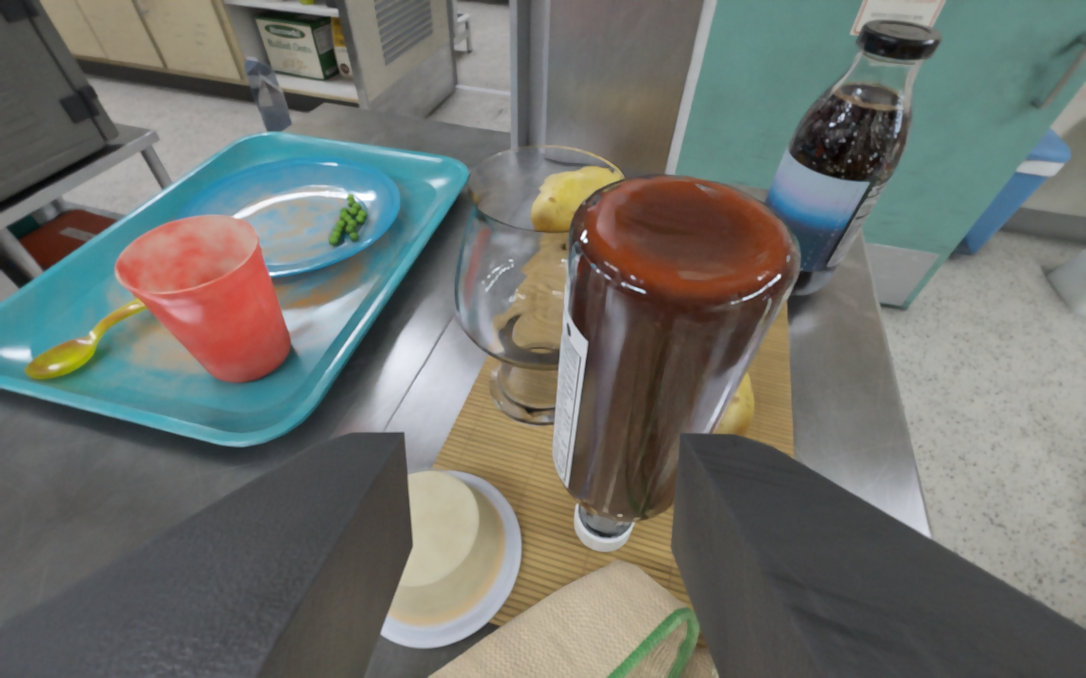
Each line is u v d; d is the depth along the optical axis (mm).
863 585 56
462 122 2683
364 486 75
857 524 66
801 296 410
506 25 3826
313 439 311
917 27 294
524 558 261
